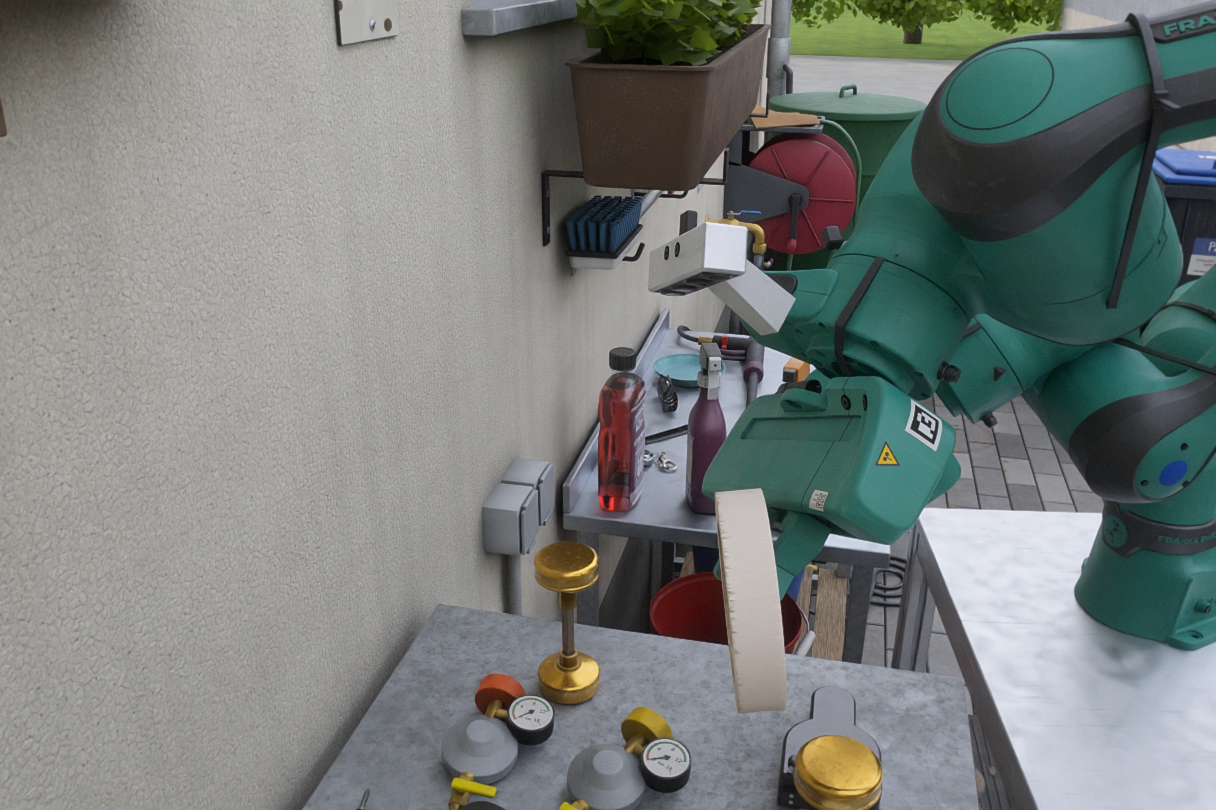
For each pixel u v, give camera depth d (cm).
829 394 54.9
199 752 70.7
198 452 67.5
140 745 64.1
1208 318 98.9
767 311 57.1
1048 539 135.4
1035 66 45.9
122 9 56.2
